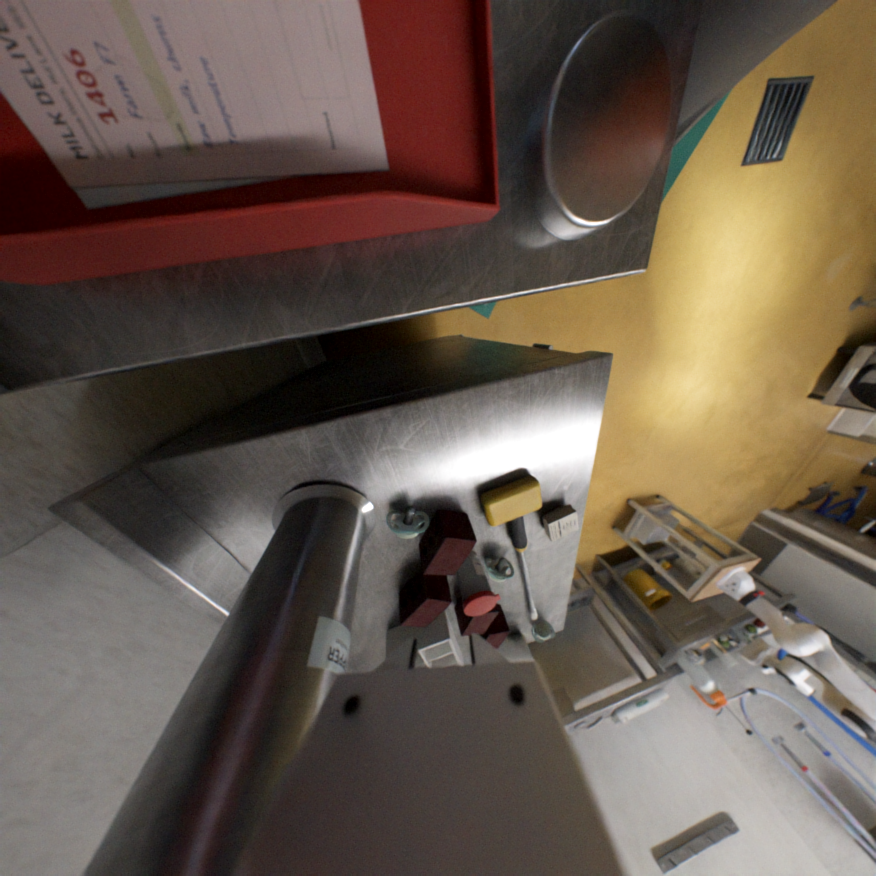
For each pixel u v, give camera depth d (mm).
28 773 165
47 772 172
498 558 420
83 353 157
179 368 358
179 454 221
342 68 125
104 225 99
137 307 153
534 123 150
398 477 288
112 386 271
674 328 1332
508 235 183
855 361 1688
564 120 142
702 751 1522
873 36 920
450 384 277
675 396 1586
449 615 473
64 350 155
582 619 2237
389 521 287
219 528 263
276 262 159
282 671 133
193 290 156
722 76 231
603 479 1823
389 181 151
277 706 121
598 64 134
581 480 373
